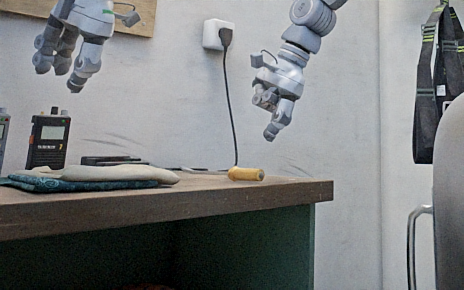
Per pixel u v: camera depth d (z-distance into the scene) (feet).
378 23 7.031
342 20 6.394
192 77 4.521
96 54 2.424
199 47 4.632
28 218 1.933
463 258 1.292
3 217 1.871
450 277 1.330
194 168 4.070
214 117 4.637
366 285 5.930
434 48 6.438
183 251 3.917
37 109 3.498
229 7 4.985
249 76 5.044
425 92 5.165
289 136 5.342
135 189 2.485
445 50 5.488
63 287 3.345
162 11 4.391
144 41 4.212
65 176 2.275
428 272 5.857
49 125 2.952
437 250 1.452
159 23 4.349
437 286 1.463
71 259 3.410
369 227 6.148
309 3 3.153
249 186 2.785
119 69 4.004
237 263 3.548
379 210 6.360
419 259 5.956
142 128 4.075
